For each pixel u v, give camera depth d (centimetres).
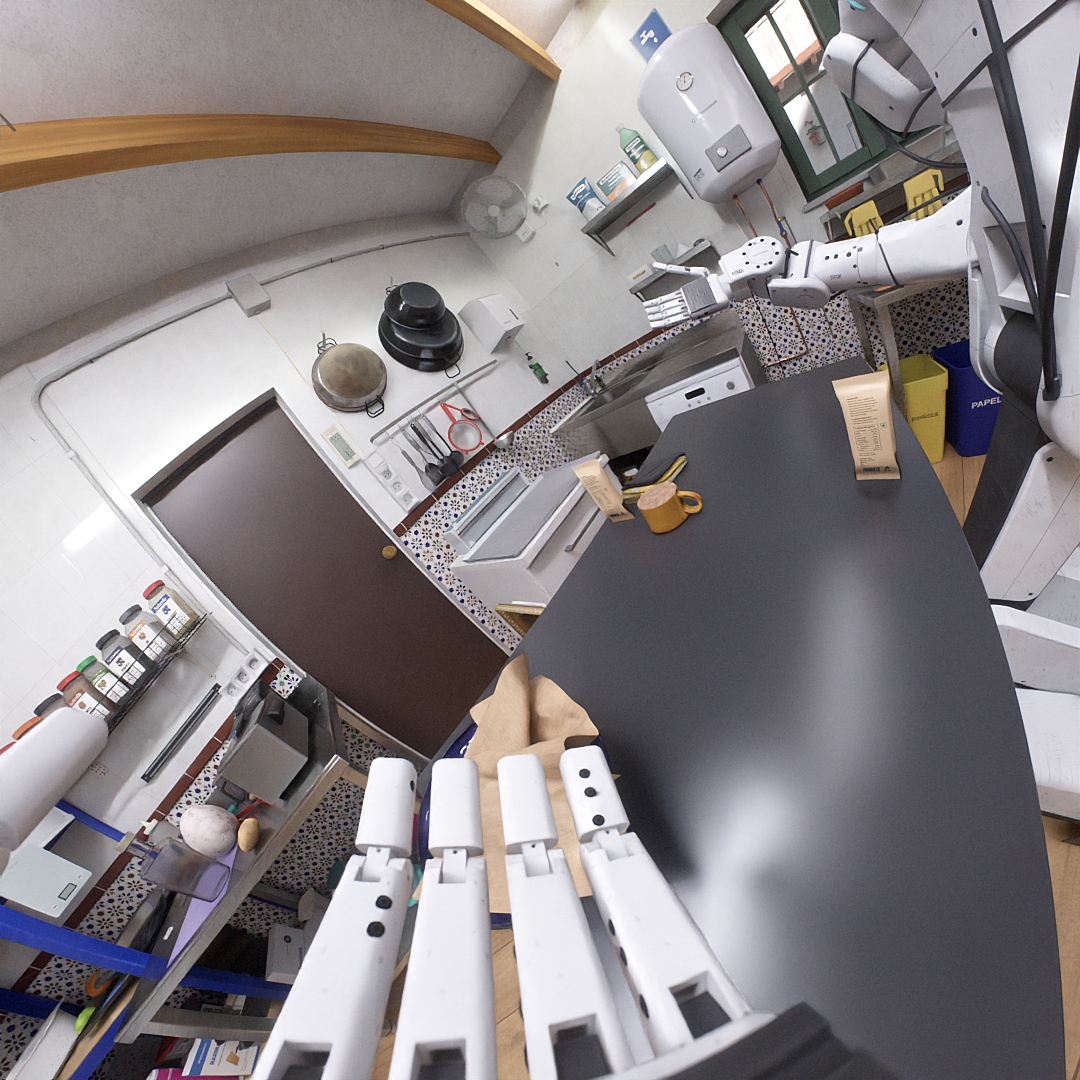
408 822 6.5
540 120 93.8
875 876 10.5
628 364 191.6
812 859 14.0
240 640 88.6
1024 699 20.6
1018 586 19.8
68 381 48.7
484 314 151.2
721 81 45.3
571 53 64.6
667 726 33.2
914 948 6.6
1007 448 17.3
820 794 17.2
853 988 6.9
